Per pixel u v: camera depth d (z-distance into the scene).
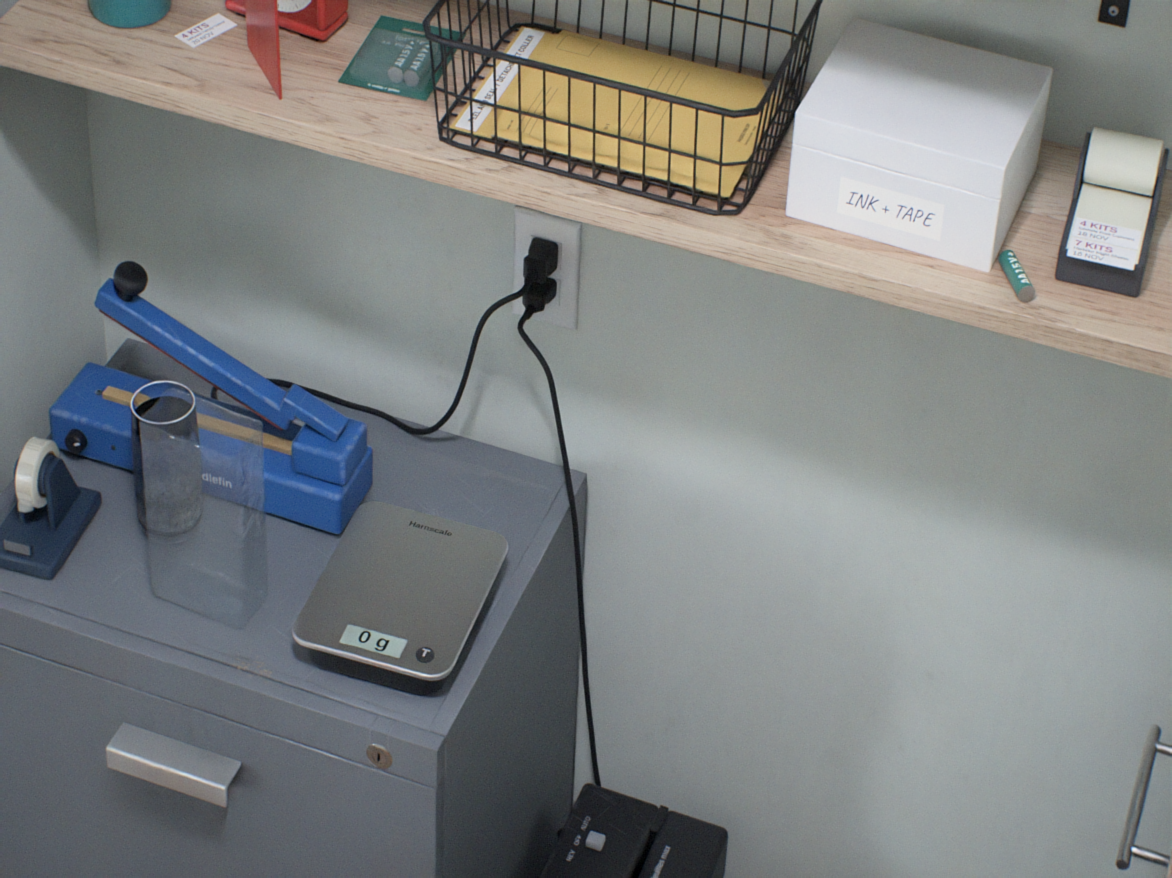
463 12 2.380
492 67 2.293
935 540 2.525
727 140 2.204
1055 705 2.577
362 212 2.579
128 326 2.522
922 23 2.241
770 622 2.659
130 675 2.420
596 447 2.624
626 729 2.815
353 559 2.444
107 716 2.463
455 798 2.409
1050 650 2.543
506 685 2.496
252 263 2.667
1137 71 2.191
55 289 2.663
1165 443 2.371
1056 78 2.222
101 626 2.424
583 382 2.586
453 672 2.394
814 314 2.440
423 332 2.630
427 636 2.369
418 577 2.429
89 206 2.695
